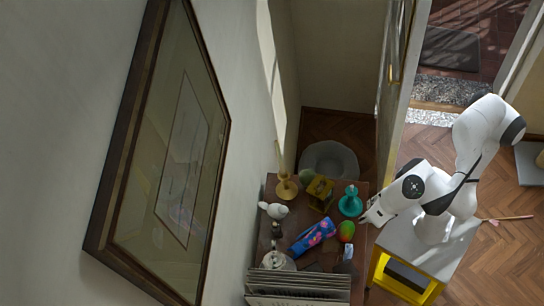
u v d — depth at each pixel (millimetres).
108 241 608
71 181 551
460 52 3137
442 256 1892
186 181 886
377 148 2762
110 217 601
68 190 546
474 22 3257
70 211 553
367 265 2560
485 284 2633
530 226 2800
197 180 949
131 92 659
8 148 447
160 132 753
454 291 2591
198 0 935
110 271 656
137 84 665
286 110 2198
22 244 475
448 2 3280
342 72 2506
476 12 3291
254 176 1577
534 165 2910
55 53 507
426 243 1891
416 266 1860
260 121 1617
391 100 2017
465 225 1953
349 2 2087
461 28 3220
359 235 1670
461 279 2620
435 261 1880
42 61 487
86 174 581
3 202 445
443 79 3054
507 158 2932
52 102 508
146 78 677
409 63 1520
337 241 1650
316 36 2276
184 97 848
